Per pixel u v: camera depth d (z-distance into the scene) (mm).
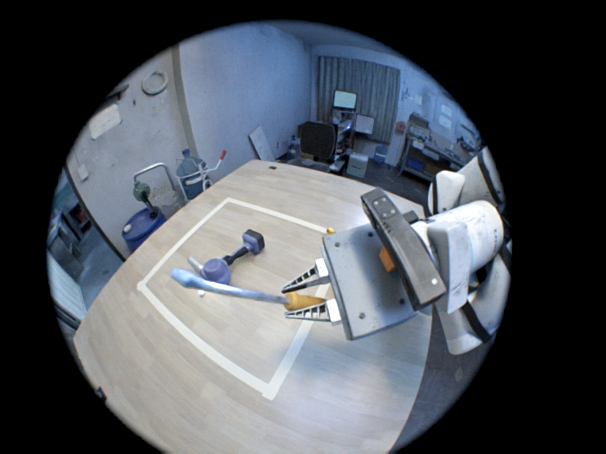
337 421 298
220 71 1123
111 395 262
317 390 365
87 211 767
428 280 98
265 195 929
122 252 1176
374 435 243
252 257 659
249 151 2202
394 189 2385
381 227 140
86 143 505
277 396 360
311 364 414
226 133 1711
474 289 154
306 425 300
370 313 150
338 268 188
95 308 487
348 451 223
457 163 1742
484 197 150
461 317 158
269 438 276
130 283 585
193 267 595
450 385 639
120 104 579
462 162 1758
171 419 280
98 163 694
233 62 1145
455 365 741
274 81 1830
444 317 194
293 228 753
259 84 1660
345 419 299
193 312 518
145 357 401
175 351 429
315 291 560
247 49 1116
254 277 602
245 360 426
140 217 1130
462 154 1833
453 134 1710
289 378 392
